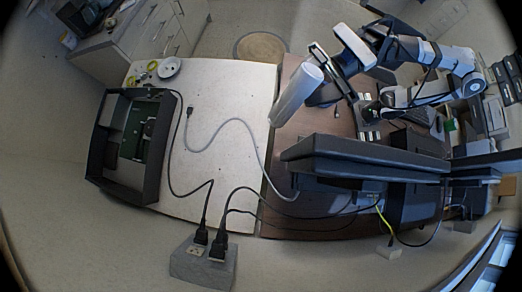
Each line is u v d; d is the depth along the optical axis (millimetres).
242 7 1554
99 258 152
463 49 99
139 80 535
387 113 374
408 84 1447
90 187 437
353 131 526
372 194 459
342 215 449
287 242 465
